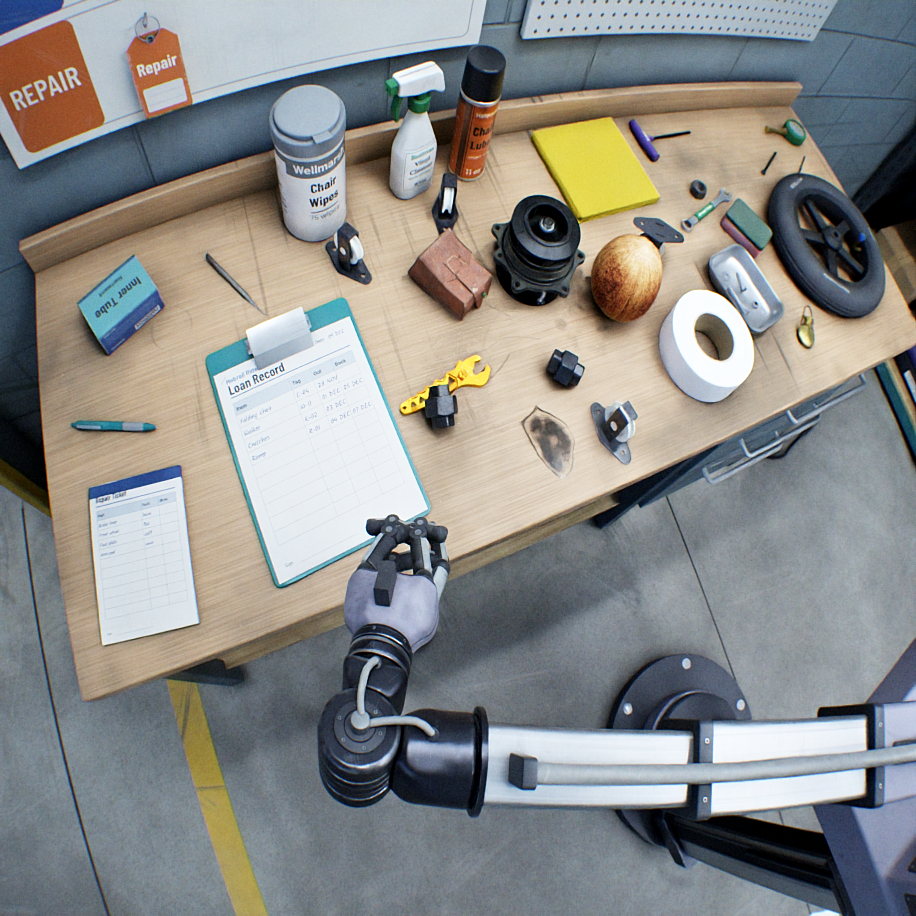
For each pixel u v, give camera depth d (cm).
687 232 103.6
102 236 81.7
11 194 68.7
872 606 176.8
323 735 42.9
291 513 75.7
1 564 135.5
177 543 71.6
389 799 137.4
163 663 67.4
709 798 45.4
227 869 124.7
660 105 111.1
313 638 146.7
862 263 107.9
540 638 156.5
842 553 180.9
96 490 71.5
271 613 71.9
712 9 92.9
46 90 58.5
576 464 85.1
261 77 74.3
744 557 173.9
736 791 46.1
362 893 128.8
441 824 137.5
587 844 141.0
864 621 174.5
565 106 102.4
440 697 147.5
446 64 87.9
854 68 123.5
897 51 121.2
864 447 196.6
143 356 79.1
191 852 124.3
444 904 131.0
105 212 78.6
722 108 118.4
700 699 143.8
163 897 119.1
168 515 72.4
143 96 65.5
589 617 160.4
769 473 184.9
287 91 79.9
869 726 49.7
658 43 99.1
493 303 91.2
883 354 104.8
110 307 75.7
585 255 97.3
